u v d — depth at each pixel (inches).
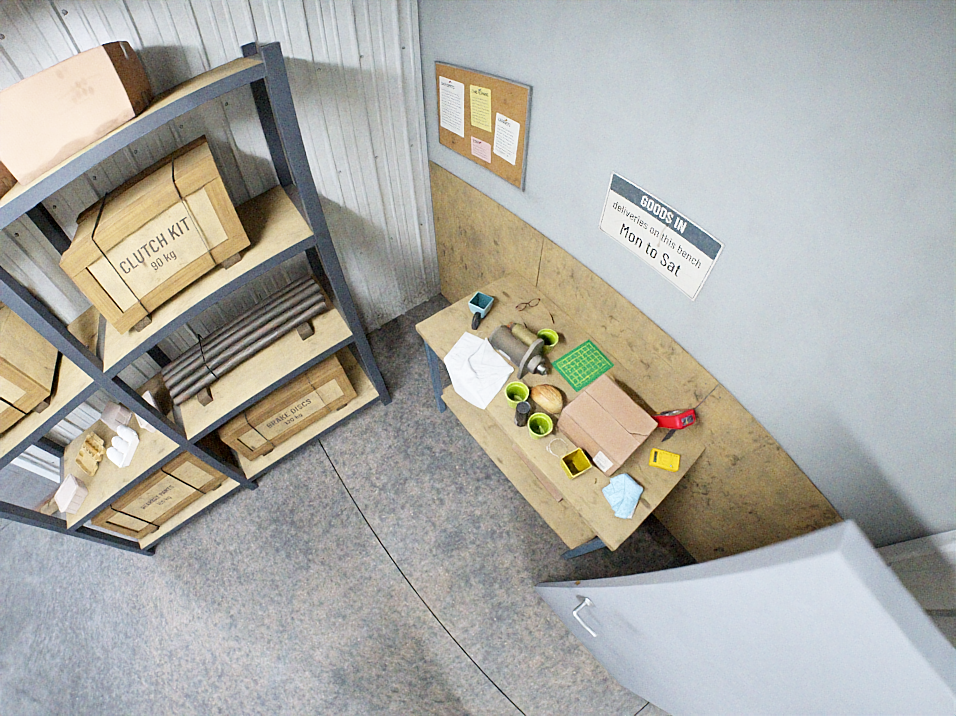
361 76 56.61
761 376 41.12
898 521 25.92
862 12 11.97
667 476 53.50
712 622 16.03
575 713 54.68
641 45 29.96
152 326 42.11
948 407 18.48
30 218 28.06
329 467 88.48
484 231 80.17
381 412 97.67
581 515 50.98
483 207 75.29
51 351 35.17
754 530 52.45
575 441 55.90
